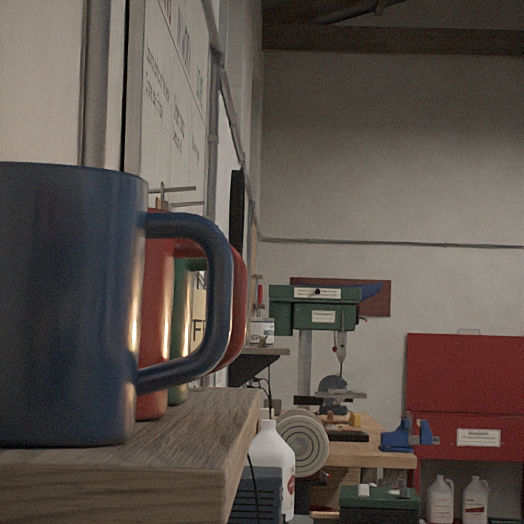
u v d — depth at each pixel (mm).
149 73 1609
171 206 1640
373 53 8455
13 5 907
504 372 9195
